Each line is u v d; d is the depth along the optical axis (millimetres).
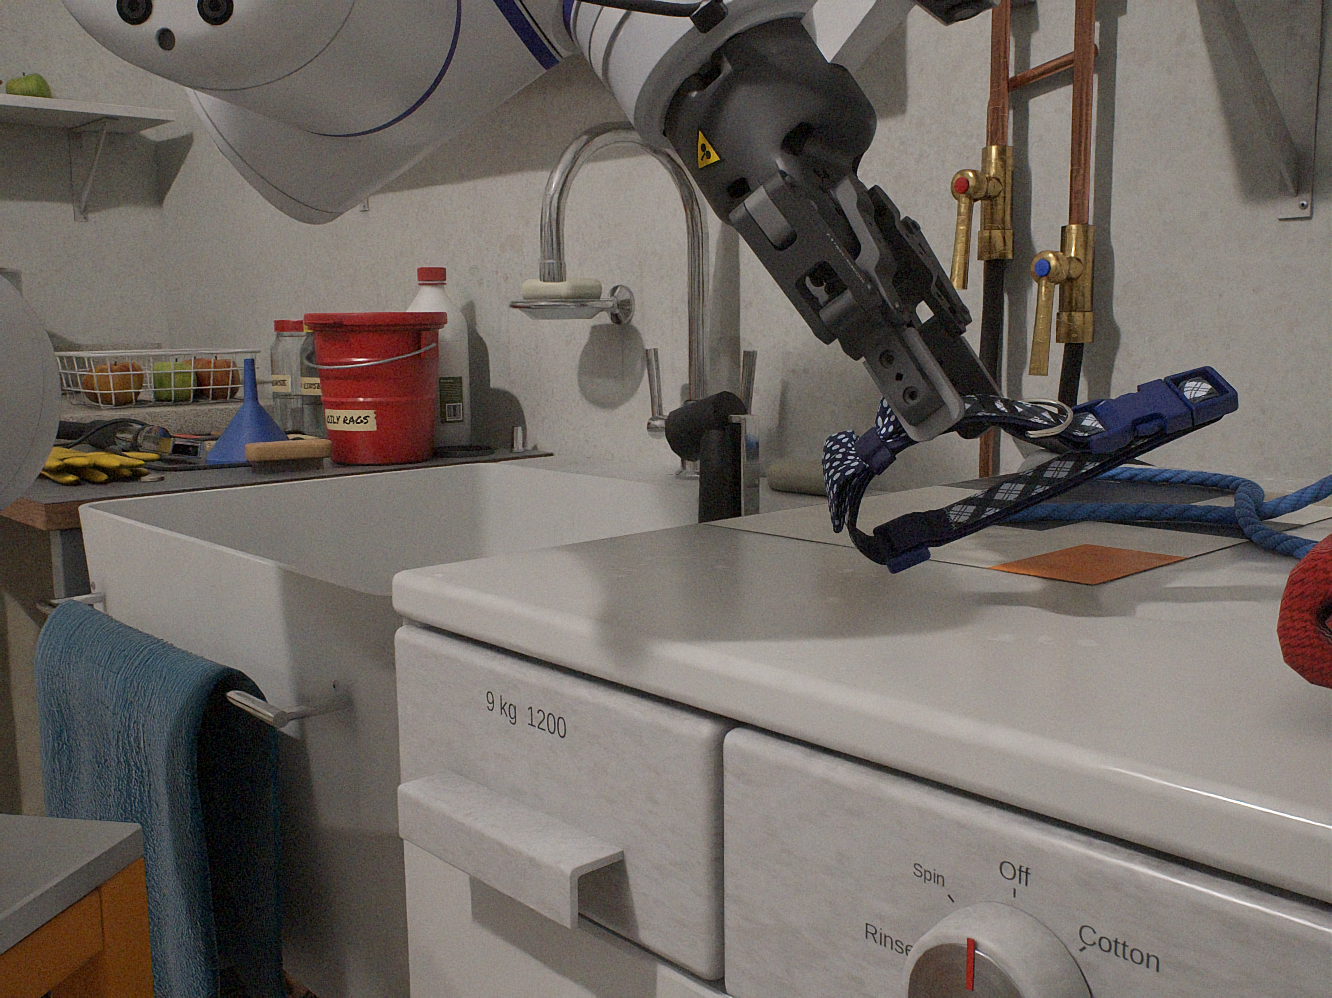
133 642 976
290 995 1795
